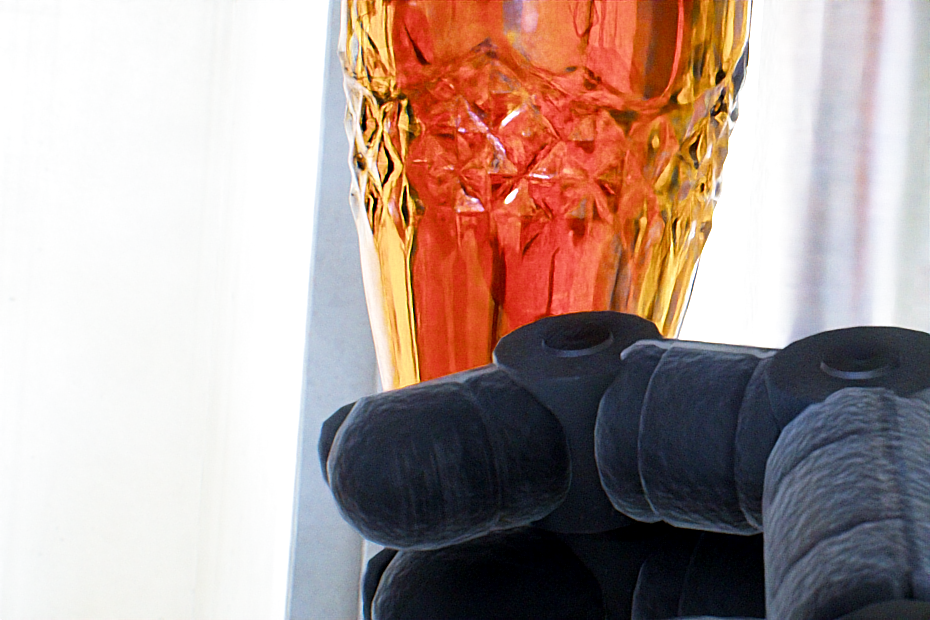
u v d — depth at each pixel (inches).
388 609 8.59
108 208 112.04
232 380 110.29
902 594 6.63
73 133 111.12
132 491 113.32
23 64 109.93
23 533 111.18
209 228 114.22
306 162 99.71
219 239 114.33
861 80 17.39
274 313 103.94
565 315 8.74
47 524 111.64
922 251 17.47
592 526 8.42
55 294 111.18
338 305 97.56
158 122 112.84
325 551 97.94
